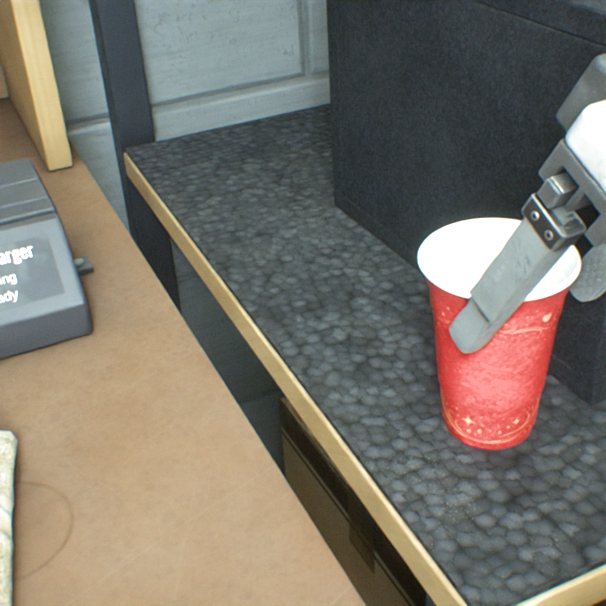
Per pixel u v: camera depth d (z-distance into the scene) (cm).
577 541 43.8
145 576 35.9
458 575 42.4
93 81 87.6
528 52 47.6
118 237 59.5
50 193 65.7
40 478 40.9
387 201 66.2
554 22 45.2
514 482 47.3
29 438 43.2
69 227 61.1
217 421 43.5
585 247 48.2
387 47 59.9
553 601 42.2
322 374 55.8
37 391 46.2
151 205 81.5
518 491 46.7
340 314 61.2
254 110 96.3
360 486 49.9
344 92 67.1
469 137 54.7
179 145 86.8
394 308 61.4
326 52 96.6
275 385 116.5
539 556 43.1
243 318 63.0
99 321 51.3
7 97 83.2
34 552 37.2
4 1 65.1
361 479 49.4
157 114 92.0
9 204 51.0
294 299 63.0
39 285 48.4
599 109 31.9
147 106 86.4
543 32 46.2
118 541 37.5
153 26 87.5
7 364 48.3
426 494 46.9
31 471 41.3
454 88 54.5
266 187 78.1
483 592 41.6
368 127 65.5
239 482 40.0
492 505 46.0
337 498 87.4
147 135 87.8
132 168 84.9
